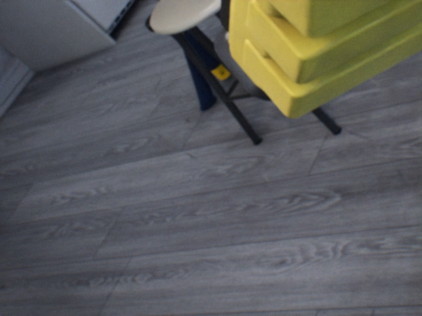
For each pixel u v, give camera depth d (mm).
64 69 3902
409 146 2019
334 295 1804
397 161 2004
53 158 3227
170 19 2186
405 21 111
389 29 110
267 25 107
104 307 2286
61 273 2556
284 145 2343
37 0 3686
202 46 2763
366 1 99
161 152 2743
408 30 118
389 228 1854
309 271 1906
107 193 2757
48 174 3146
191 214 2367
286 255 1994
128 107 3159
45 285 2560
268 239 2079
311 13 95
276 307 1884
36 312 2477
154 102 3055
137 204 2588
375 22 107
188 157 2614
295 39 105
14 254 2833
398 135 2075
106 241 2536
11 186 3270
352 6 98
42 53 3964
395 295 1702
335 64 110
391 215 1880
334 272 1855
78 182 2945
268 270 1993
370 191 1983
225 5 122
